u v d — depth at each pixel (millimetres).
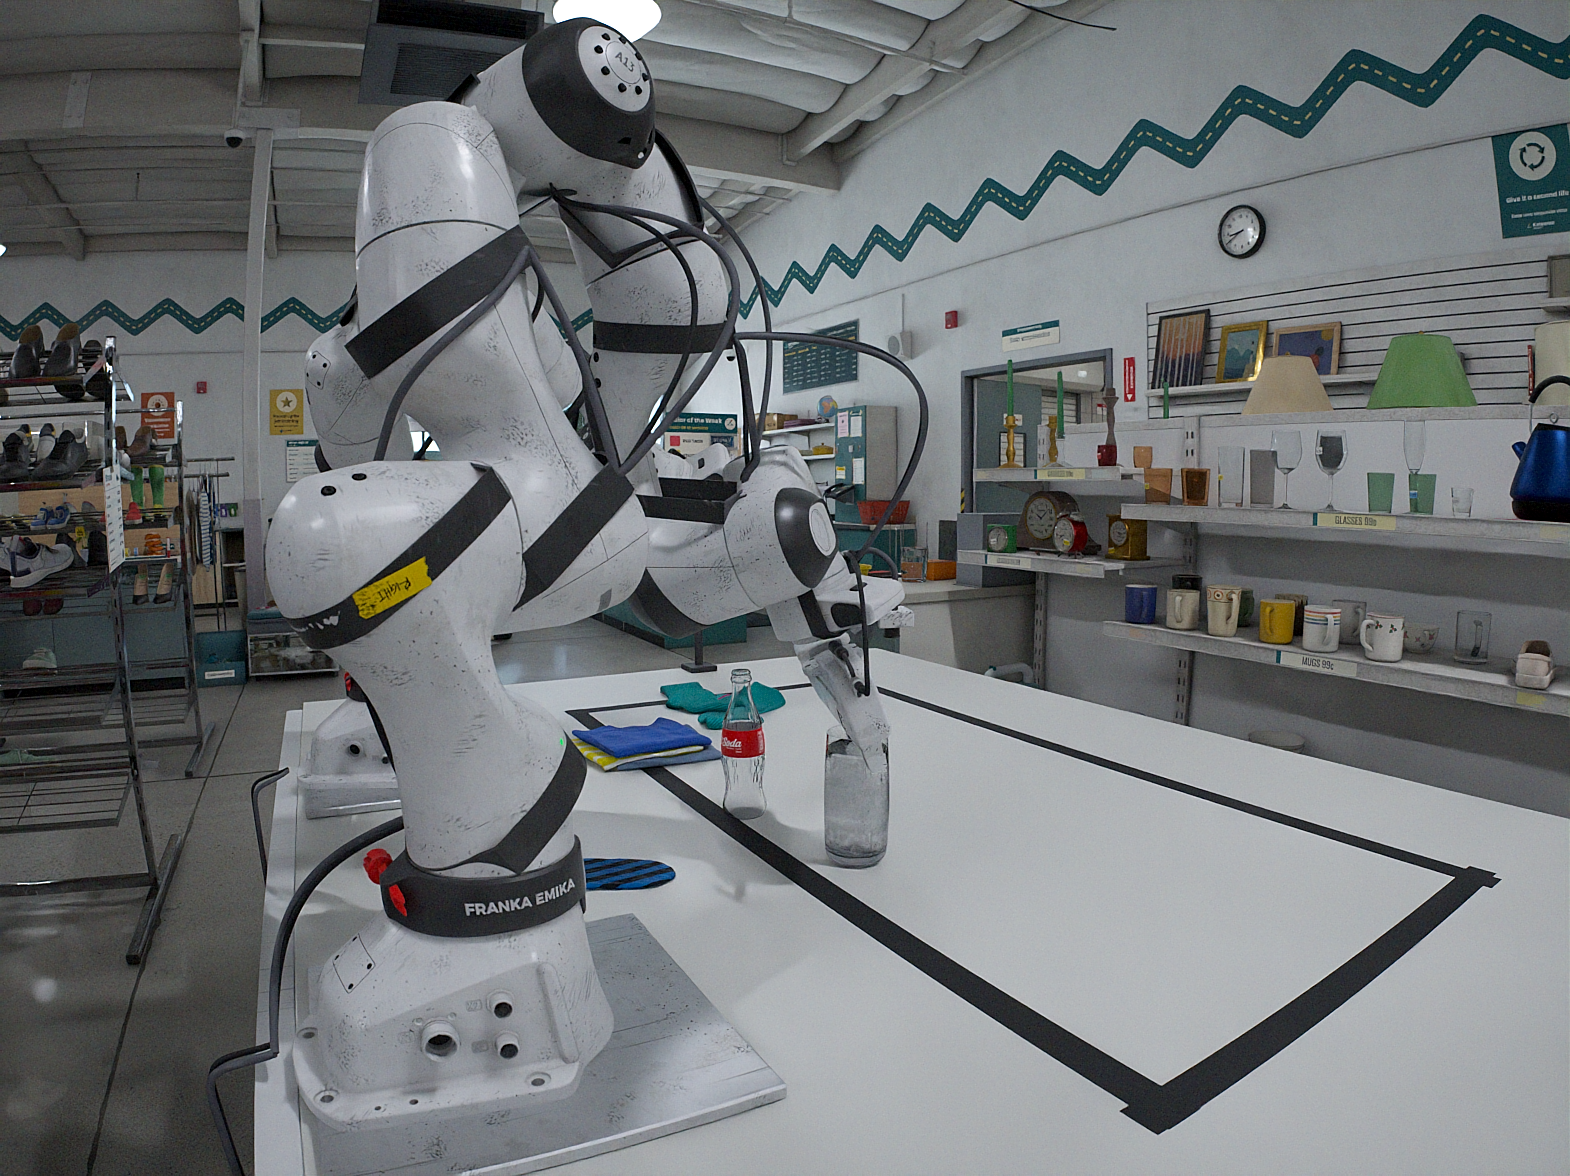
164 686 5036
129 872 2409
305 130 6145
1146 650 2634
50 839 2566
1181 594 2118
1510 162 3342
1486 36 3283
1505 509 1668
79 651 4678
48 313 8214
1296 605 2005
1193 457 2415
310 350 890
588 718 1506
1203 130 4930
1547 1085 433
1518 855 796
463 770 495
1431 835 882
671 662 6281
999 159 6567
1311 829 936
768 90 7144
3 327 7936
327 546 422
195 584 9039
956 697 1665
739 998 646
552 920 532
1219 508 2020
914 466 848
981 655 2991
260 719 4435
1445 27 3465
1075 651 2896
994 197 6663
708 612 767
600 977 650
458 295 489
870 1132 489
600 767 1232
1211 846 912
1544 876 736
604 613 8057
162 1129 1306
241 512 9680
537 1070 511
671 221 593
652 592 758
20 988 1646
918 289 7610
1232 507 1986
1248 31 4515
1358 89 3989
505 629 532
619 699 1652
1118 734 1382
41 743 3687
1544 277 3298
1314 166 4321
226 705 4712
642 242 646
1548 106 3103
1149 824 989
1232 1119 471
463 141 503
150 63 5245
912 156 7517
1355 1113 455
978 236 6874
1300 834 925
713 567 743
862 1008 632
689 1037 574
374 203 490
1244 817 991
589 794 1117
